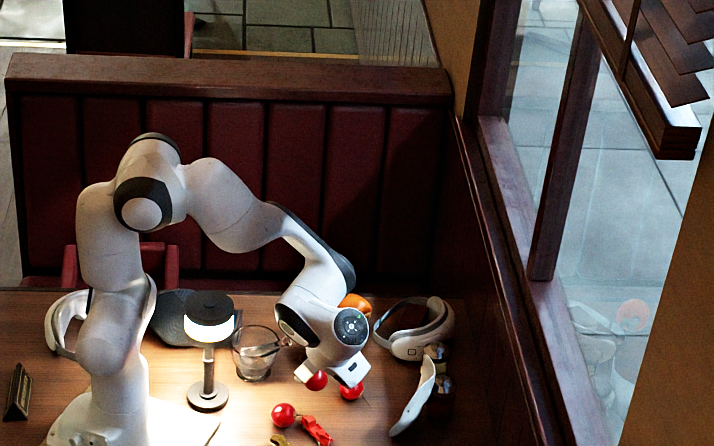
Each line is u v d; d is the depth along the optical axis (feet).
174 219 6.881
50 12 18.919
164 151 7.058
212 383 8.647
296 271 11.479
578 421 7.199
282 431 8.539
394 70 10.875
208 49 18.315
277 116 10.649
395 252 11.445
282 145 10.795
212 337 8.216
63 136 10.593
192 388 8.745
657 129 5.041
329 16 19.593
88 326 7.366
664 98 5.140
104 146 10.670
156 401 8.635
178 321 9.100
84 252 7.175
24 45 17.971
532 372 7.759
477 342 9.330
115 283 7.265
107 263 7.172
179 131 10.651
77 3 14.072
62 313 9.040
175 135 10.668
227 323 8.226
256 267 11.434
